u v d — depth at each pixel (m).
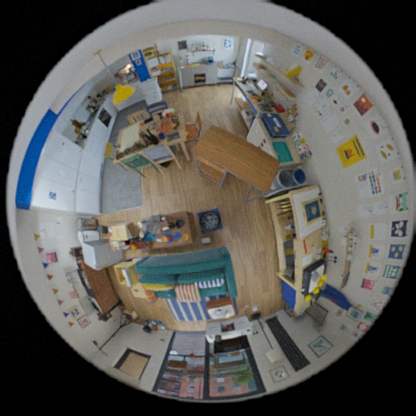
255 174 1.289
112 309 1.327
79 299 0.703
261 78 1.659
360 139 0.441
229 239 2.118
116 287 1.845
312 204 1.299
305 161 1.538
